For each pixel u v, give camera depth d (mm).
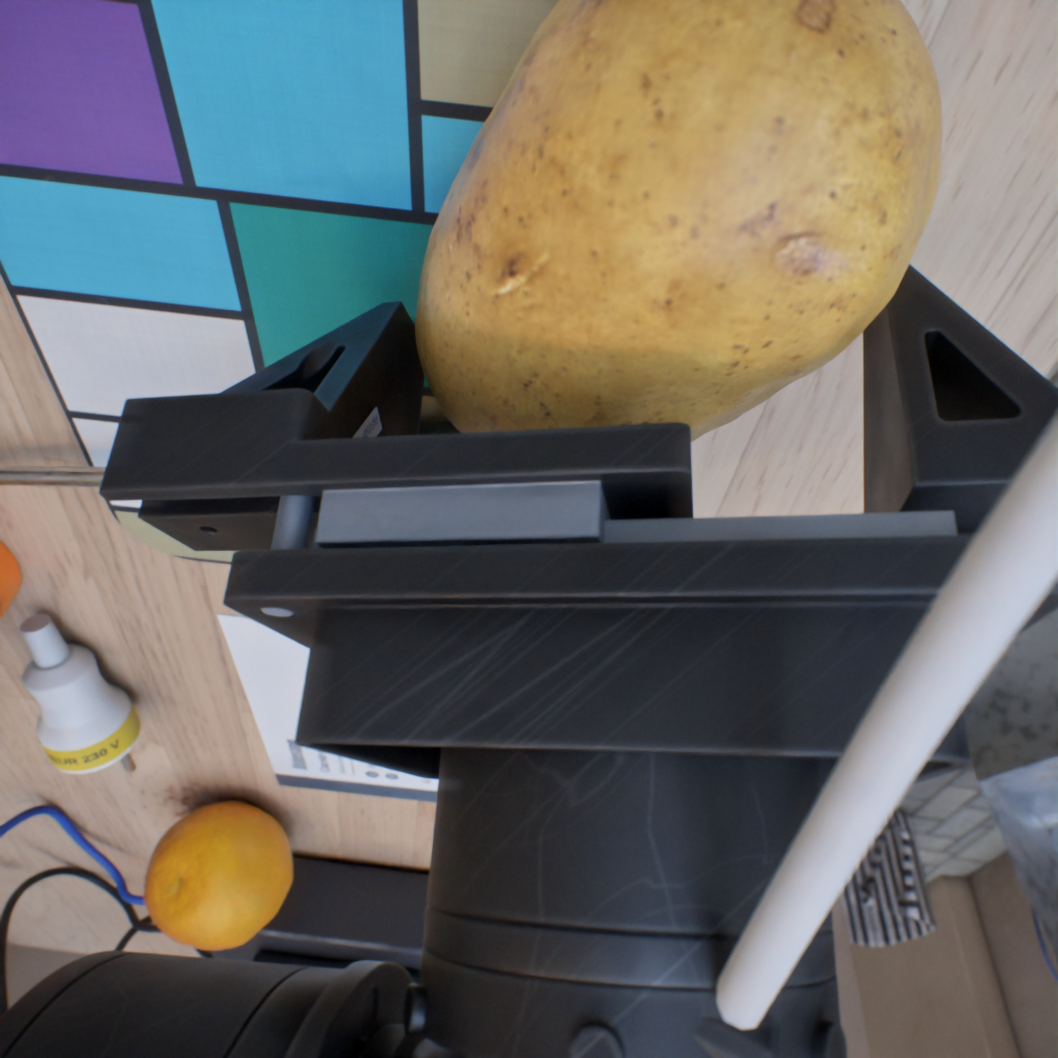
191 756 392
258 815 405
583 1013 86
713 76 98
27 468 235
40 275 198
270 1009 105
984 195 169
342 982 108
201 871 376
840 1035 93
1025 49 150
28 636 299
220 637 314
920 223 116
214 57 159
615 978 86
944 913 2572
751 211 101
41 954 758
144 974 114
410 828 437
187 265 193
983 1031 2314
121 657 330
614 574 97
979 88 155
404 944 446
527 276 119
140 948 661
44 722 319
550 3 148
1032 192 168
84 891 561
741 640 95
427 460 109
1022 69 152
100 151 174
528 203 114
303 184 176
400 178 173
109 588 295
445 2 149
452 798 107
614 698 95
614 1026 85
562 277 115
